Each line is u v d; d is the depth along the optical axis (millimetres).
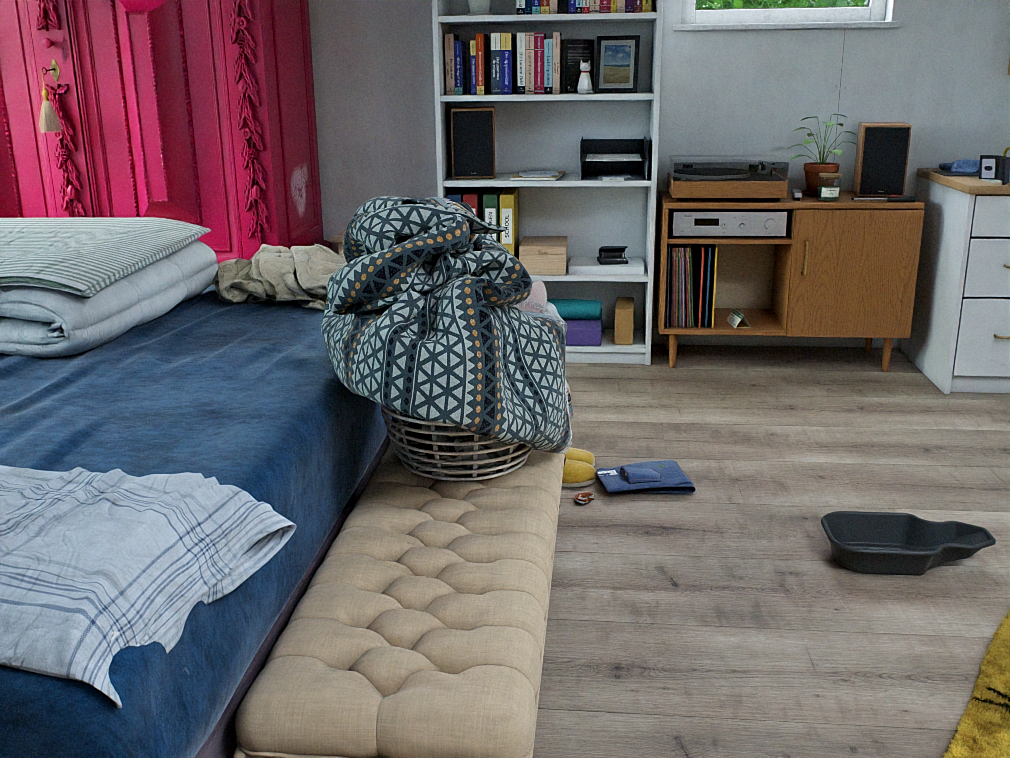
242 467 1478
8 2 3599
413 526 1776
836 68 3943
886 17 3938
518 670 1349
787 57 3949
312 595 1528
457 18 3721
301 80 3978
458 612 1474
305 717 1257
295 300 2565
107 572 1066
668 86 4027
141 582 1107
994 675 1952
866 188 3812
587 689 1947
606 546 2524
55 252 2155
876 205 3681
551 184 3867
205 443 1585
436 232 1712
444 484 1924
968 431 3274
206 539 1229
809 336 3836
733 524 2635
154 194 3675
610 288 4271
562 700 1915
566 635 2132
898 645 2081
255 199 3680
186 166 3699
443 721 1242
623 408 3533
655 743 1790
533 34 3797
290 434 1627
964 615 2190
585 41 3903
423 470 1970
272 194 3681
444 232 1711
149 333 2259
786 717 1857
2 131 3737
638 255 4217
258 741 1261
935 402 3555
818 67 3949
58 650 983
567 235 4222
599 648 2083
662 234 3817
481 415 1647
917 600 2253
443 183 3908
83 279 2017
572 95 3761
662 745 1785
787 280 3838
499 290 1697
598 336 4041
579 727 1836
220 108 3630
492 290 1692
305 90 4033
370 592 1529
